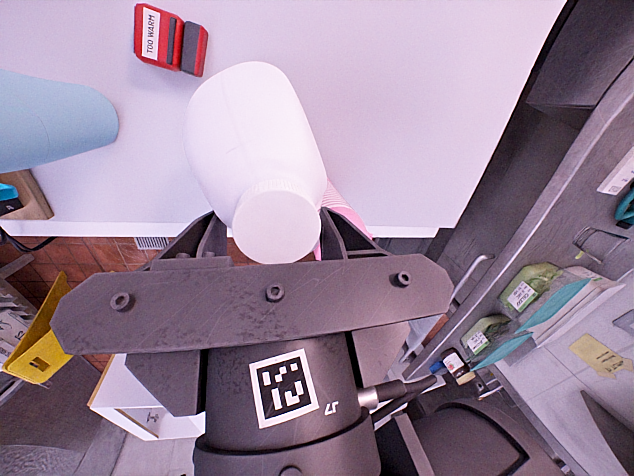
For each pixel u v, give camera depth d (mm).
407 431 58
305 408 51
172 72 222
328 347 65
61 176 247
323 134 309
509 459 54
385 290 57
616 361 614
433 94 307
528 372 895
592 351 674
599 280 549
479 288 559
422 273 63
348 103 291
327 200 247
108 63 199
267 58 239
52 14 168
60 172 244
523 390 906
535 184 899
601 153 335
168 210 317
